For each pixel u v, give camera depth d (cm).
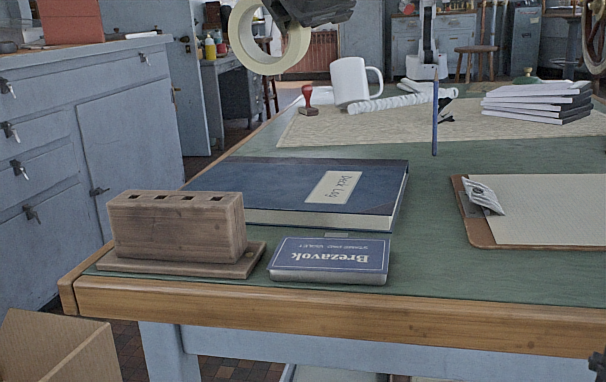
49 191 201.8
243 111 493.1
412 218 58.9
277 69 72.8
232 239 48.4
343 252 48.8
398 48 720.7
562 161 75.0
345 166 71.7
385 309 42.8
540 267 46.7
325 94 144.2
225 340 55.1
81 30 225.5
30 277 191.6
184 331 56.0
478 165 75.7
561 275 45.1
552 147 82.0
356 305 43.3
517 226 54.0
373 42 718.4
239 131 494.0
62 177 207.6
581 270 45.7
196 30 562.8
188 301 47.1
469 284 44.7
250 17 74.0
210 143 444.3
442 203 62.6
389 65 772.3
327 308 44.0
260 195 62.7
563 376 47.6
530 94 98.0
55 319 149.7
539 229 53.0
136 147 259.5
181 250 50.0
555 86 100.1
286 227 58.7
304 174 69.4
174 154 299.0
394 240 53.8
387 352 51.1
